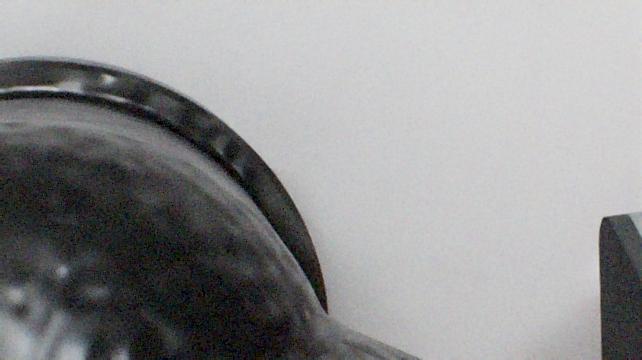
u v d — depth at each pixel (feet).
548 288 0.473
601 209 0.473
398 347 0.463
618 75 0.466
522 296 0.471
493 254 0.466
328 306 0.455
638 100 0.470
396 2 0.444
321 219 0.449
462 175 0.459
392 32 0.445
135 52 0.427
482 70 0.454
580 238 0.473
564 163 0.467
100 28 0.423
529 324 0.473
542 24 0.457
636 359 0.337
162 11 0.426
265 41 0.436
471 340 0.469
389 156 0.452
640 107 0.470
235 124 0.438
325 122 0.445
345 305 0.456
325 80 0.442
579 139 0.467
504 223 0.465
